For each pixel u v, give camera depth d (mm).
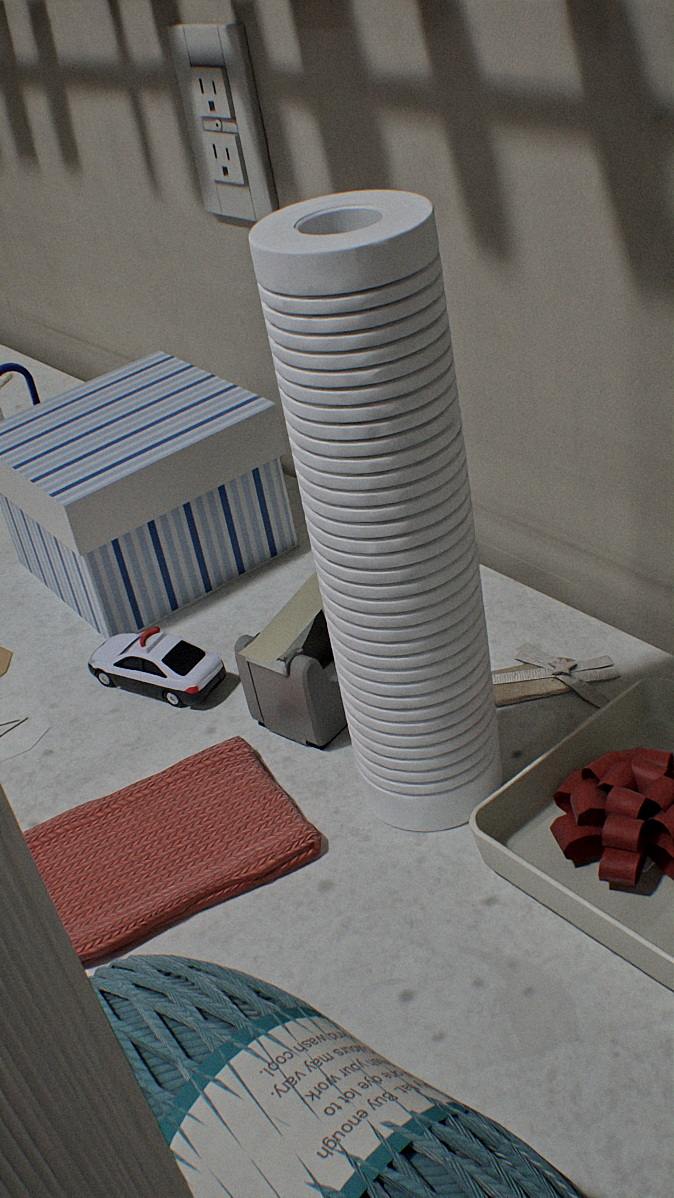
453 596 456
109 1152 125
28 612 705
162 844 522
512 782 495
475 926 469
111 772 578
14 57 840
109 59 743
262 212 687
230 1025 357
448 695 476
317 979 460
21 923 114
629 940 425
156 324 865
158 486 638
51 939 124
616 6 444
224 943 482
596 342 545
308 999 453
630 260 506
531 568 664
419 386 407
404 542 434
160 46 693
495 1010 435
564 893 445
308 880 503
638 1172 372
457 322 613
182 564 670
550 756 505
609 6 447
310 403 414
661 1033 414
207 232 754
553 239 534
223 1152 323
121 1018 370
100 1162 120
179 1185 159
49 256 952
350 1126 318
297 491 767
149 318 869
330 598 464
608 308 529
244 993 368
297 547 714
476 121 534
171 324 848
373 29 553
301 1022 358
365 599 452
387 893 490
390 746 492
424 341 401
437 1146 310
